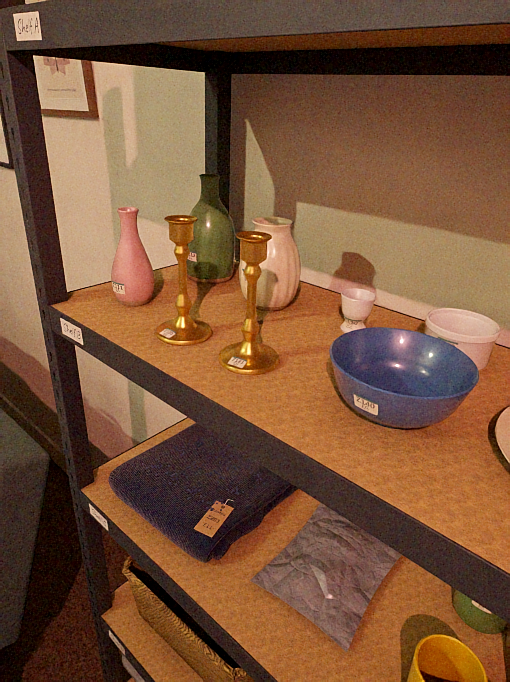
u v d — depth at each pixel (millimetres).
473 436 486
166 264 1194
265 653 651
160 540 809
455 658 592
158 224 1166
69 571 1722
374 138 737
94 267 1441
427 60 627
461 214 686
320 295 824
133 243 709
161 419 1455
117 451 1746
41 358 1968
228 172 920
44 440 2225
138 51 738
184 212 1088
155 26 404
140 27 416
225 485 864
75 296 770
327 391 549
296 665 639
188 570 760
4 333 2181
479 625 682
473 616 683
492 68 581
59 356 775
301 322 719
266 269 703
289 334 680
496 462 451
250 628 681
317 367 598
